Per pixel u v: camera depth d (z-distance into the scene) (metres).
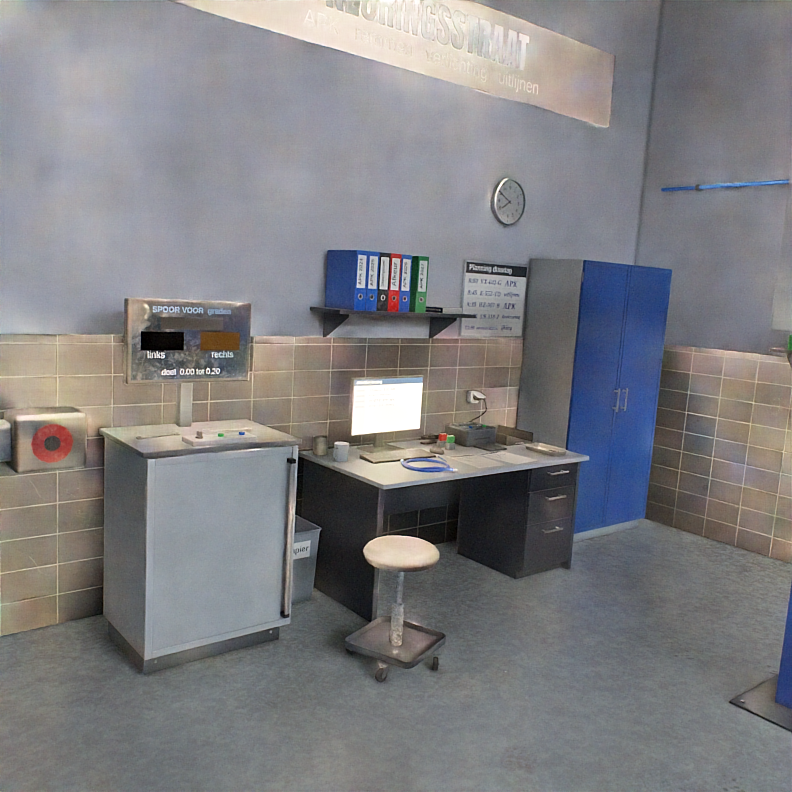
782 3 5.189
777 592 4.739
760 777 2.855
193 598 3.336
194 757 2.765
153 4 3.587
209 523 3.330
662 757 2.942
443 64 4.676
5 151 3.301
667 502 6.007
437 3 4.581
